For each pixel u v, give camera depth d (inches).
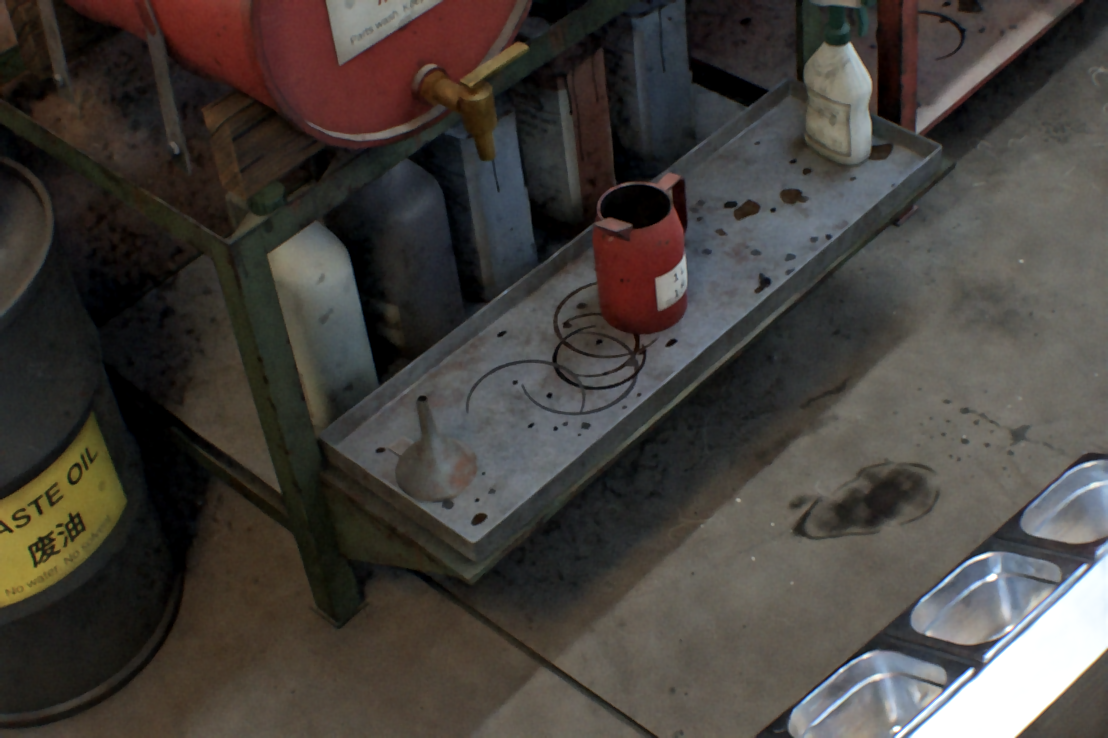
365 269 87.29
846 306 99.36
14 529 76.73
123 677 85.55
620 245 81.93
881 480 90.21
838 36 87.94
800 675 82.46
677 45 94.02
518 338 85.83
